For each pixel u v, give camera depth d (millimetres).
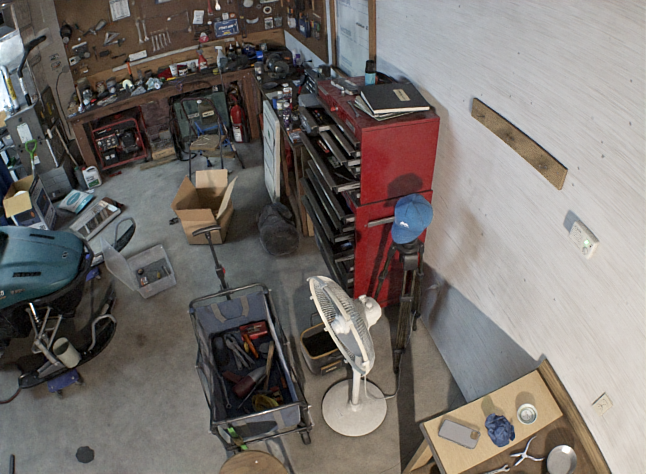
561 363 1351
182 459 2122
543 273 1404
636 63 700
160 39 4161
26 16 3132
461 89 1629
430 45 1740
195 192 3652
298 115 3212
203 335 2317
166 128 5040
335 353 2403
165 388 2496
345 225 2179
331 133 2121
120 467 2048
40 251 2392
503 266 1683
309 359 2432
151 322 2910
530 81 1183
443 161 1990
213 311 2364
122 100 3916
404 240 1815
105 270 3344
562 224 1237
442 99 1813
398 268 2534
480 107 1510
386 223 2225
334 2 2738
